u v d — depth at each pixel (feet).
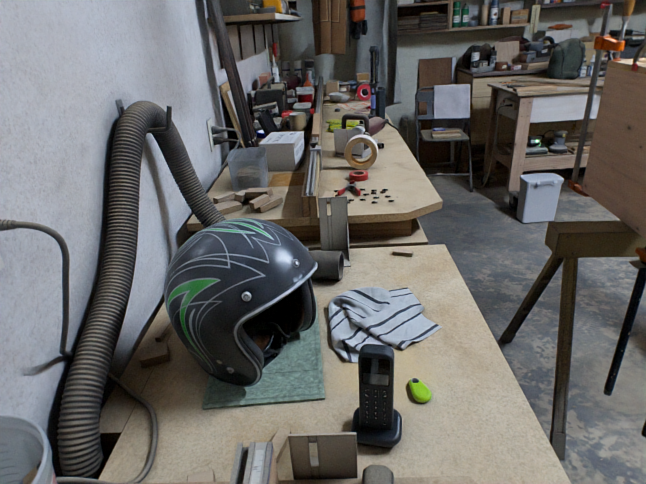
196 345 2.406
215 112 5.764
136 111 3.023
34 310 2.177
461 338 2.840
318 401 2.443
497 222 10.508
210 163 5.417
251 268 2.238
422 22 12.502
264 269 2.249
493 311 7.417
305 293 2.772
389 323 2.967
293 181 4.927
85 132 2.701
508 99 10.758
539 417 5.445
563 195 11.742
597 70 5.335
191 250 2.383
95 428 2.250
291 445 1.644
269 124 6.603
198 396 2.533
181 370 2.736
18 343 2.059
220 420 2.368
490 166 12.016
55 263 2.356
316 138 5.694
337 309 3.139
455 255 9.208
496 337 6.824
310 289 2.807
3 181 2.013
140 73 3.528
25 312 2.114
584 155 10.655
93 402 2.269
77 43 2.660
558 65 10.903
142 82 3.558
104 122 2.933
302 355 2.769
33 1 2.278
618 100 4.874
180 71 4.481
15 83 2.119
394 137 6.445
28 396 2.108
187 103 4.653
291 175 5.126
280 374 2.630
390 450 2.139
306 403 2.436
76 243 2.554
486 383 2.484
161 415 2.424
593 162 5.425
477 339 2.822
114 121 3.069
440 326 2.956
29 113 2.208
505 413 2.292
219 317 2.250
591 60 11.202
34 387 2.151
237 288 2.219
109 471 2.132
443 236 10.027
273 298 2.235
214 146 5.562
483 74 12.147
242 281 2.221
